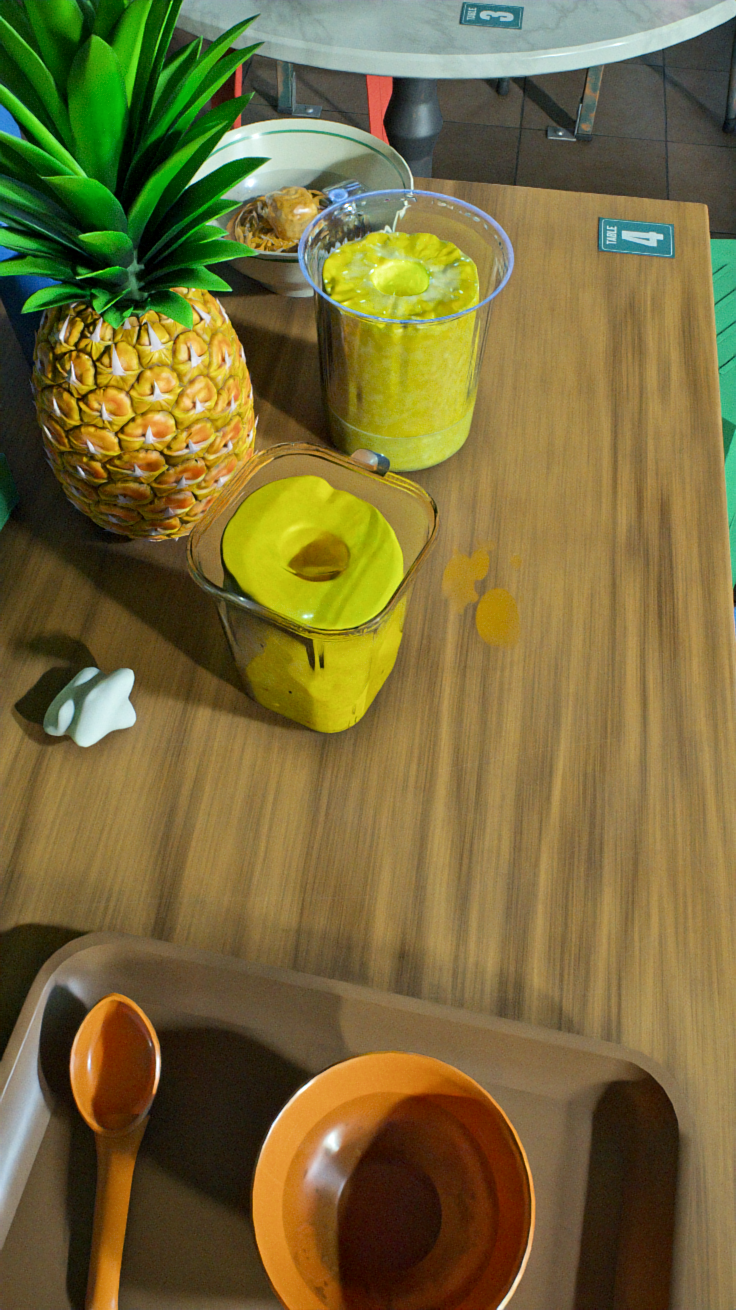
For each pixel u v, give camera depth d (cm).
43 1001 53.4
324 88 244.7
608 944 57.6
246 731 64.4
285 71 231.4
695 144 234.9
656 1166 50.6
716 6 114.1
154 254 60.3
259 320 84.9
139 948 54.8
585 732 64.8
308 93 243.4
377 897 58.8
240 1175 50.8
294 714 63.0
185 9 111.7
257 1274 48.6
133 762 63.1
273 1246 45.6
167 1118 52.1
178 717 64.9
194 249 58.3
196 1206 50.1
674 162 231.0
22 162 58.2
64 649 67.4
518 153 231.8
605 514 74.4
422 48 108.2
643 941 57.7
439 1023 53.3
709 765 63.7
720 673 67.3
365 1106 50.2
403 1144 50.4
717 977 56.7
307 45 108.5
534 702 65.9
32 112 53.2
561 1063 52.9
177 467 64.4
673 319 85.9
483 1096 48.3
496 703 65.8
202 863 59.7
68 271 59.5
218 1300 48.0
